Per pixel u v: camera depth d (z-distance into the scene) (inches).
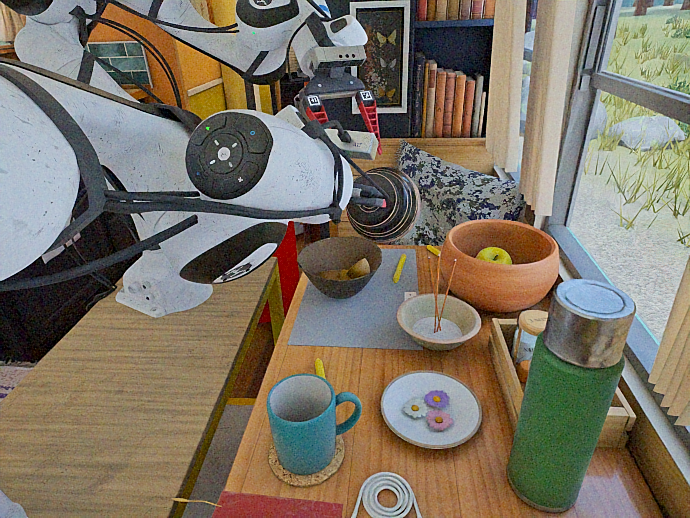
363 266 33.25
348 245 37.09
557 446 18.06
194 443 27.18
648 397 22.62
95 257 83.22
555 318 16.44
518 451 19.99
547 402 17.51
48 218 8.50
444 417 24.40
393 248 42.83
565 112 34.70
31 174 7.94
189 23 33.93
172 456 26.42
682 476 19.07
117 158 15.42
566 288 16.82
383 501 20.81
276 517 20.28
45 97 9.26
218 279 16.52
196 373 32.50
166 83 97.14
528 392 18.60
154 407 29.79
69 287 76.65
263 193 13.58
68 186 8.89
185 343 35.53
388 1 48.50
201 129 13.54
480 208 44.84
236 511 20.58
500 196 43.46
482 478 21.67
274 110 206.86
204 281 16.28
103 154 14.64
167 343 35.60
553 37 29.84
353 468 22.36
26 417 29.38
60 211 8.77
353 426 24.62
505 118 45.20
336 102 55.61
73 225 9.82
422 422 24.43
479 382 27.21
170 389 31.18
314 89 30.70
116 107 13.79
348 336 31.38
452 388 26.18
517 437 20.03
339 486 21.54
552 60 30.41
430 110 55.37
